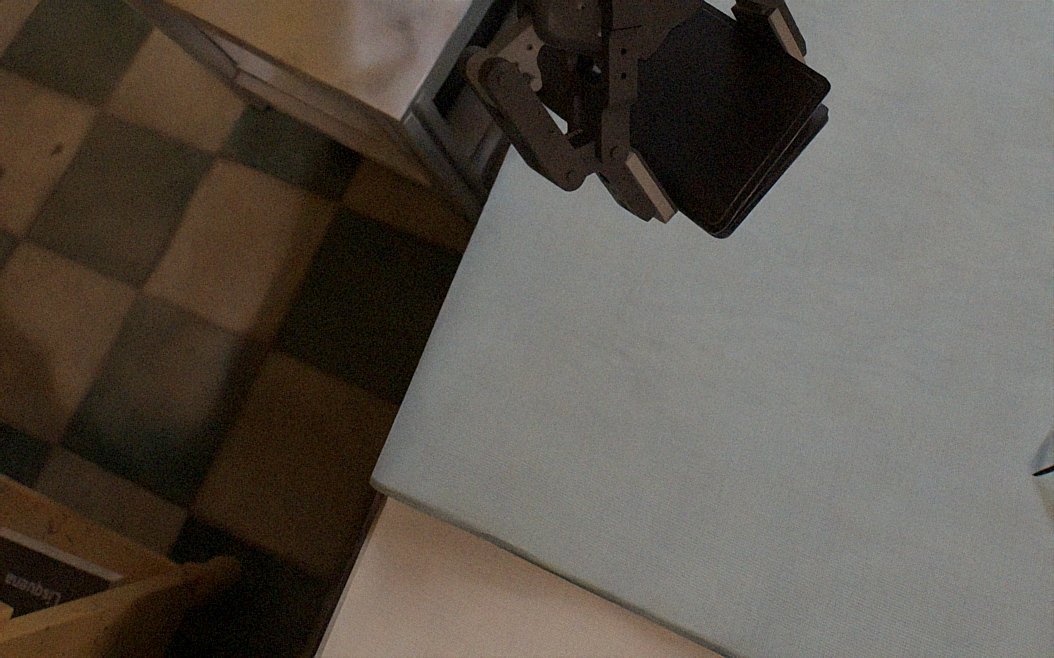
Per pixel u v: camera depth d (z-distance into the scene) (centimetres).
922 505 52.4
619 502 53.4
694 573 51.7
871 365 55.7
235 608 107.4
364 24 85.8
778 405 55.1
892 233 59.0
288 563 109.0
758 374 55.9
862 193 60.2
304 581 108.1
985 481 52.8
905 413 54.5
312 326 120.4
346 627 52.9
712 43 38.1
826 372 55.7
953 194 59.8
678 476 53.8
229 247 125.5
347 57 84.5
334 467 113.1
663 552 52.2
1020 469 52.9
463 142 114.4
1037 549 51.2
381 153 115.5
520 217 60.1
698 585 51.5
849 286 57.7
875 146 61.5
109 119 134.6
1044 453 53.2
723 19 38.4
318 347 119.3
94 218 128.4
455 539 53.9
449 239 124.3
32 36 141.2
